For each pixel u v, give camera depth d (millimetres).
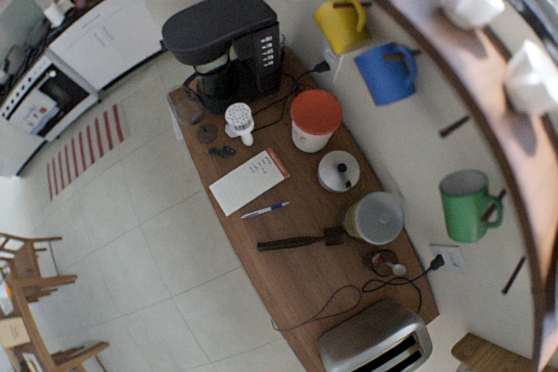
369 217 474
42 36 837
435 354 704
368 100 517
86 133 1629
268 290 596
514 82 110
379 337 407
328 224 629
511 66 110
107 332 1289
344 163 579
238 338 1317
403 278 588
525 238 116
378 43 370
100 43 1199
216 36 398
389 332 405
